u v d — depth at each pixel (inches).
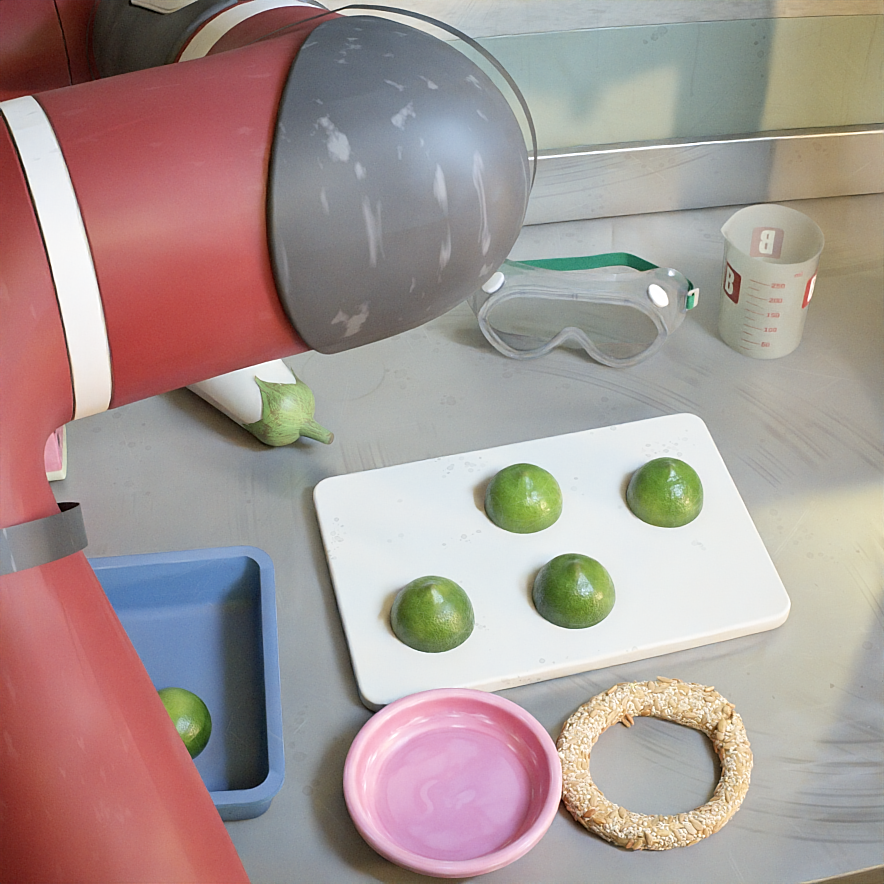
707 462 39.26
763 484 39.39
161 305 16.38
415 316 18.28
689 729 33.99
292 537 38.42
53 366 16.02
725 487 38.61
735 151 46.45
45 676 15.62
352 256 16.98
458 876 30.45
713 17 43.13
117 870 15.81
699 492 37.75
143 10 24.91
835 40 44.33
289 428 39.55
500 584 36.51
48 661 15.67
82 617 16.28
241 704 34.56
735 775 32.52
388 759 33.20
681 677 35.05
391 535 37.69
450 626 34.81
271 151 16.50
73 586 16.33
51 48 30.04
